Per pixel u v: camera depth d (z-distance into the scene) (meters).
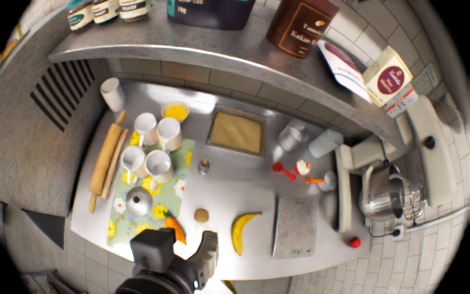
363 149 0.615
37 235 0.564
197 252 0.127
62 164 0.340
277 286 1.149
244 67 0.223
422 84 0.261
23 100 0.114
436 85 0.196
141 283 0.058
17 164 0.114
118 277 0.855
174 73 0.566
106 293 0.708
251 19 0.304
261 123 0.704
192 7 0.190
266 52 0.239
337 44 0.335
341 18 0.261
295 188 0.628
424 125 0.246
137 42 0.189
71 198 0.411
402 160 0.537
